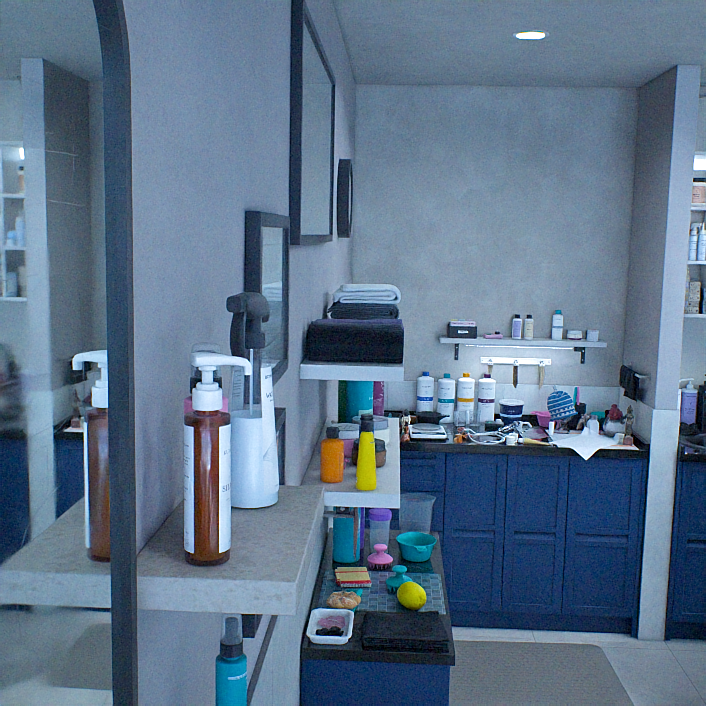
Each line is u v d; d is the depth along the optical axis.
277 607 0.751
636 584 4.121
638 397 4.281
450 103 4.468
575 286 4.552
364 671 2.257
